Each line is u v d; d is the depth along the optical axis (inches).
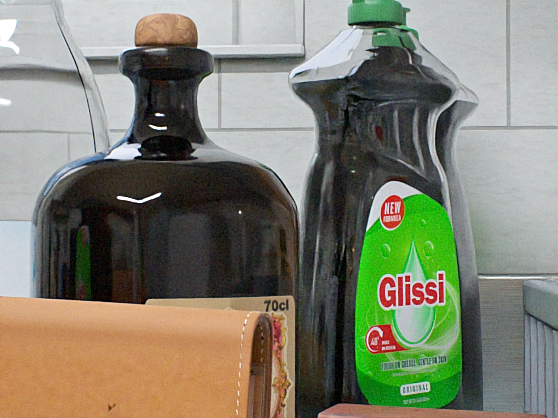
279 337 21.85
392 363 31.23
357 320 30.55
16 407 16.25
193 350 15.91
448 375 32.67
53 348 16.23
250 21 45.45
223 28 45.53
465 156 39.49
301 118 40.00
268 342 16.72
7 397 16.28
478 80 39.51
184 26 22.84
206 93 40.30
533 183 39.28
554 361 28.52
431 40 39.67
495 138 39.42
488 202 39.40
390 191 31.35
